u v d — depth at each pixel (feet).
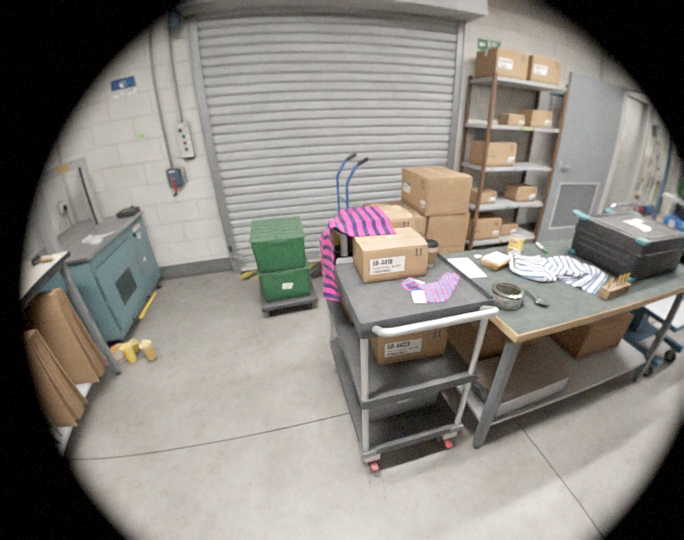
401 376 3.872
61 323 4.566
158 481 4.264
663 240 4.086
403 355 4.046
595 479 4.156
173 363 6.610
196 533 3.655
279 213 9.983
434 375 3.878
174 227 9.410
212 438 5.012
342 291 3.645
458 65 9.025
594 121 10.188
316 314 8.259
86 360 4.989
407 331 2.739
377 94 8.944
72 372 4.992
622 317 5.445
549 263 4.753
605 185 12.012
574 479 4.214
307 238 10.694
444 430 4.398
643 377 5.900
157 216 9.081
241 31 7.127
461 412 4.298
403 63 8.669
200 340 7.330
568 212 12.095
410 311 3.203
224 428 5.199
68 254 4.842
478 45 9.044
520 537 3.590
